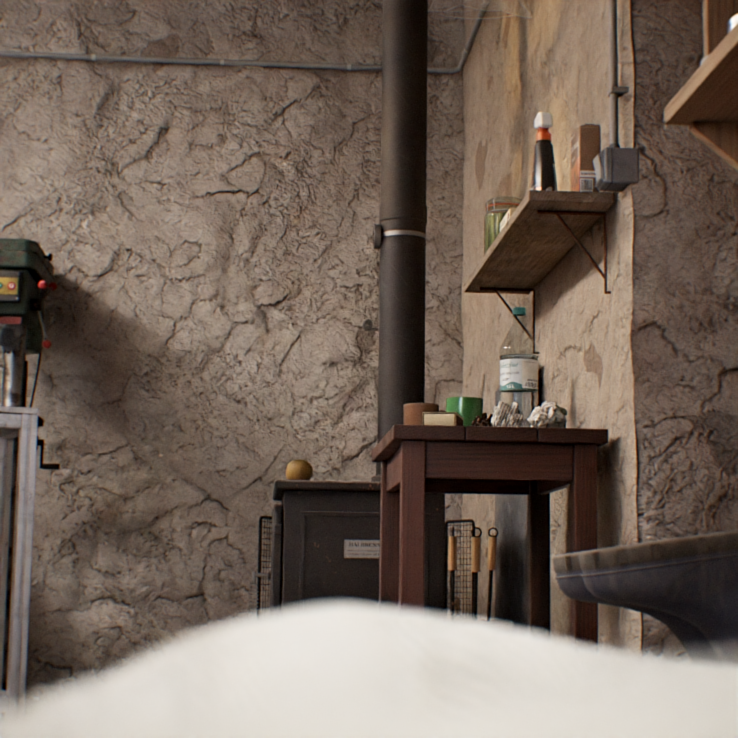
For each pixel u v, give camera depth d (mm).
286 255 5391
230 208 5408
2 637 4149
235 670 310
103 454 5256
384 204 4163
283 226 5406
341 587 3793
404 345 4083
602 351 3206
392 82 4201
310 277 5395
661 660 400
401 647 373
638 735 94
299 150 5450
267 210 5415
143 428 5268
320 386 5333
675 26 3027
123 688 251
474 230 5145
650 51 3017
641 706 96
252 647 319
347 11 5547
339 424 5323
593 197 3059
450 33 5559
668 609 1582
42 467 4977
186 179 5406
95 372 5282
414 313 4105
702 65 1721
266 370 5330
